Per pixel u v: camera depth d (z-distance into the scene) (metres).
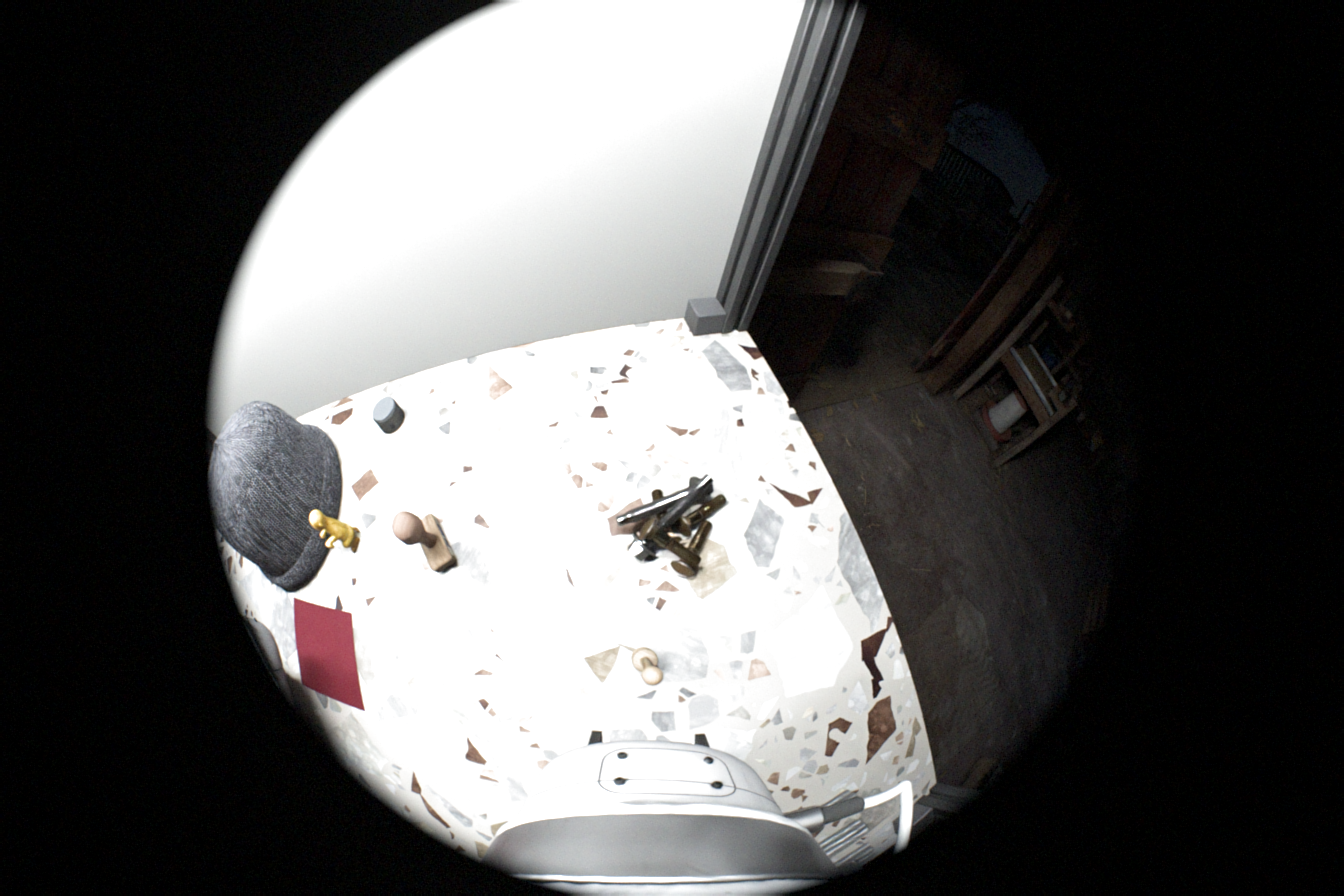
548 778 0.057
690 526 0.307
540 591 0.269
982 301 1.153
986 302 1.175
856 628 0.287
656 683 0.159
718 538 0.319
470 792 0.144
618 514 0.316
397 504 0.275
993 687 0.797
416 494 0.285
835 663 0.267
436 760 0.153
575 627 0.259
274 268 0.129
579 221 0.288
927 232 3.483
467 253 0.264
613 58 0.148
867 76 0.274
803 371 1.167
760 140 0.254
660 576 0.294
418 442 0.313
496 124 0.168
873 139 0.403
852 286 0.659
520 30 0.095
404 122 0.120
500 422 0.342
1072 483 1.618
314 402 0.287
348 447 0.288
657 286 0.398
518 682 0.223
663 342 0.432
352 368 0.291
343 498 0.259
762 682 0.253
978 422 1.563
